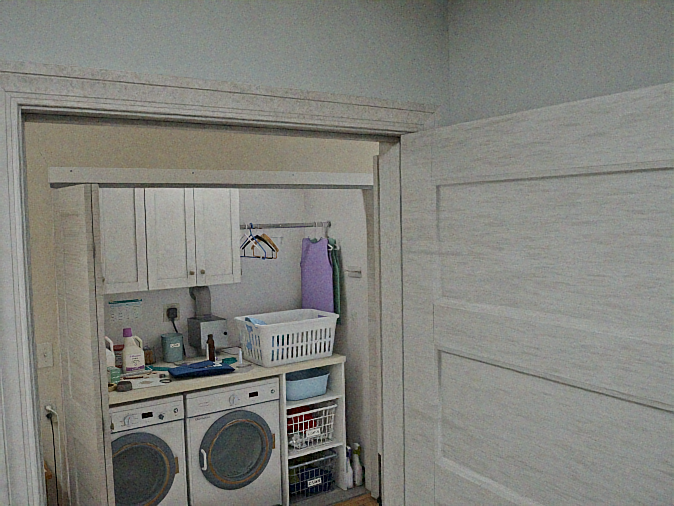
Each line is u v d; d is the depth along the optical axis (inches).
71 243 105.67
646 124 35.24
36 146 111.08
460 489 50.91
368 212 152.43
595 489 39.89
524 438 45.12
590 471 40.19
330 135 53.42
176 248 149.19
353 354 169.51
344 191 168.95
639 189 36.29
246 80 46.98
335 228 173.44
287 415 153.05
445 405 52.73
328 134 53.30
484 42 55.17
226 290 173.10
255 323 149.70
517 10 51.97
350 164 151.13
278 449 152.23
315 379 158.34
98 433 99.77
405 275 56.05
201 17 44.72
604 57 45.67
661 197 35.12
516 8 52.04
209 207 153.62
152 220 145.26
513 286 45.41
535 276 43.56
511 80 52.96
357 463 165.65
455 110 58.60
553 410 42.69
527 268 44.16
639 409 36.94
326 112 50.76
